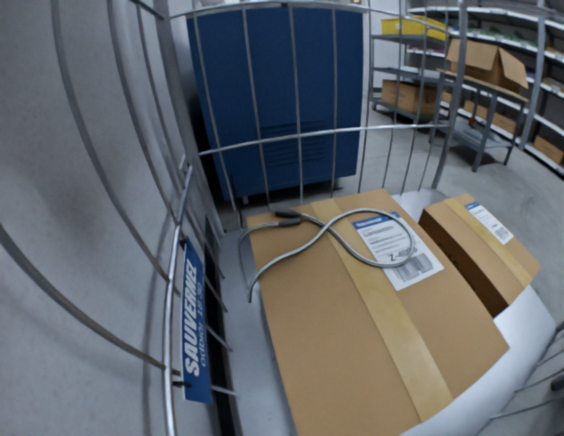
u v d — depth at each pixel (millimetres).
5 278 58
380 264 300
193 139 423
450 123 546
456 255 370
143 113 343
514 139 1020
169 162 478
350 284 287
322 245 348
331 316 254
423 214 459
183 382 140
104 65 195
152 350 219
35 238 95
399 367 188
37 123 97
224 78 591
